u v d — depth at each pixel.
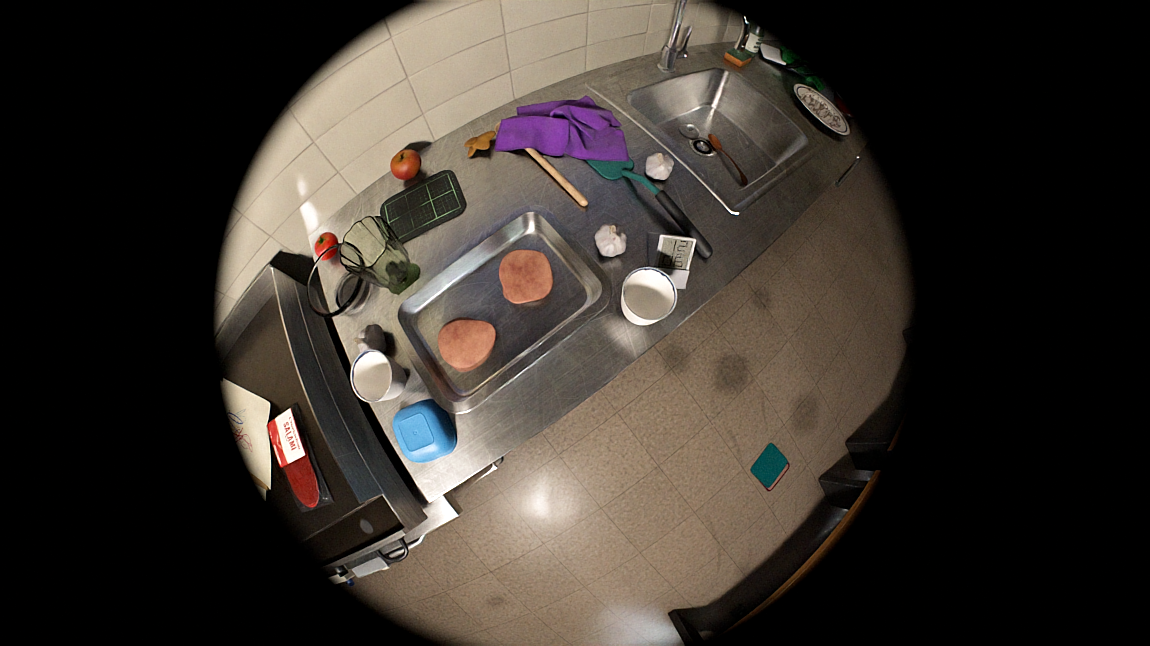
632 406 1.392
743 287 1.527
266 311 0.558
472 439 0.501
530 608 1.132
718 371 1.424
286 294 0.542
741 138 0.878
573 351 0.537
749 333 1.468
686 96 0.825
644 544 1.225
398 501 0.515
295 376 0.522
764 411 1.370
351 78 0.381
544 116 0.622
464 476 0.485
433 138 0.654
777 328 1.472
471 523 1.255
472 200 0.611
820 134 0.698
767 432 1.343
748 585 1.118
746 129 0.871
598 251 0.581
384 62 0.400
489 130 0.663
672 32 0.598
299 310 0.573
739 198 0.613
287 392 0.512
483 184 0.621
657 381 1.418
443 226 0.598
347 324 0.550
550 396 0.519
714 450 1.332
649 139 0.653
